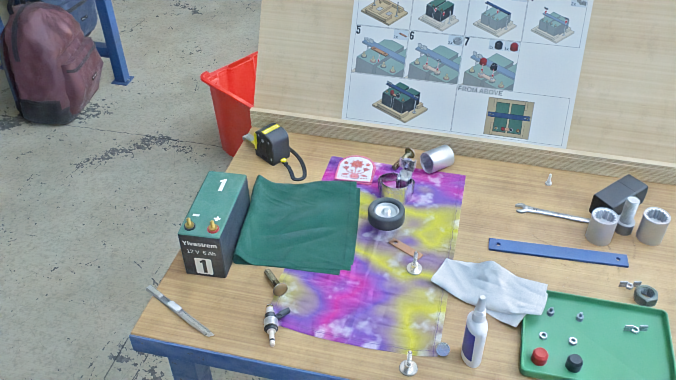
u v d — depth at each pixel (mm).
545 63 1202
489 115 1241
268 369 924
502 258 1063
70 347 2030
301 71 1299
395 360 919
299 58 1295
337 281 1026
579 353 922
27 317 2118
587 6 1168
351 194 1164
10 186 2605
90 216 2472
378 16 1247
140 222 2446
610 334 946
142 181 2623
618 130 1199
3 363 1988
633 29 1161
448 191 1185
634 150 1201
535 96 1217
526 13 1192
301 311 983
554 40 1191
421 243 1087
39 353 2014
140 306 2149
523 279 992
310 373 907
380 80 1270
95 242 2369
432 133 1251
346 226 1112
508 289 986
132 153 2760
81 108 2907
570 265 1050
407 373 897
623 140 1201
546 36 1192
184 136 2848
